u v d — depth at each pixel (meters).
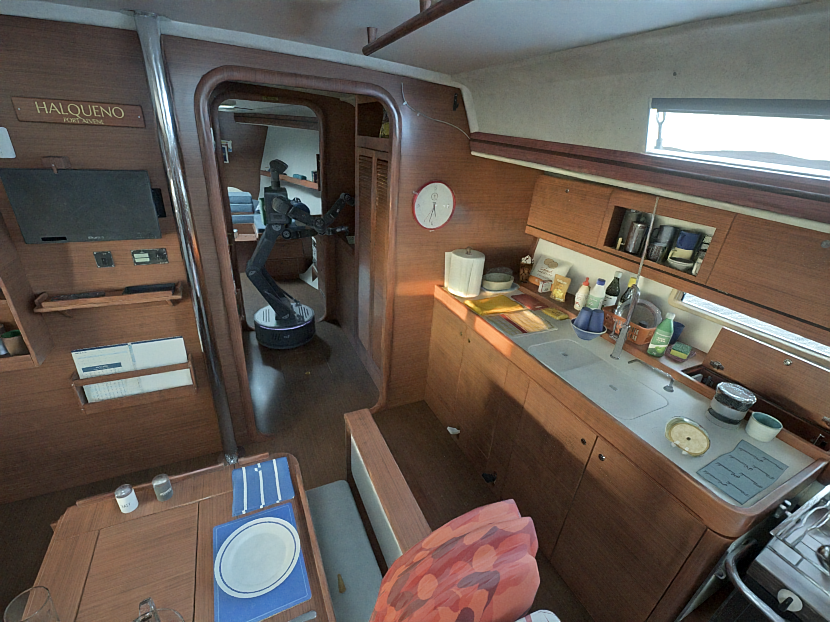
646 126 1.207
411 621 0.718
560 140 1.543
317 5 1.063
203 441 2.106
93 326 1.630
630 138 1.274
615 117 1.284
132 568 0.929
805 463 1.183
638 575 1.270
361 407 2.618
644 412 1.368
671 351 1.699
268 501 1.125
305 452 2.217
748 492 1.057
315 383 2.825
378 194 2.300
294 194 5.310
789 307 1.308
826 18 0.721
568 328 1.959
